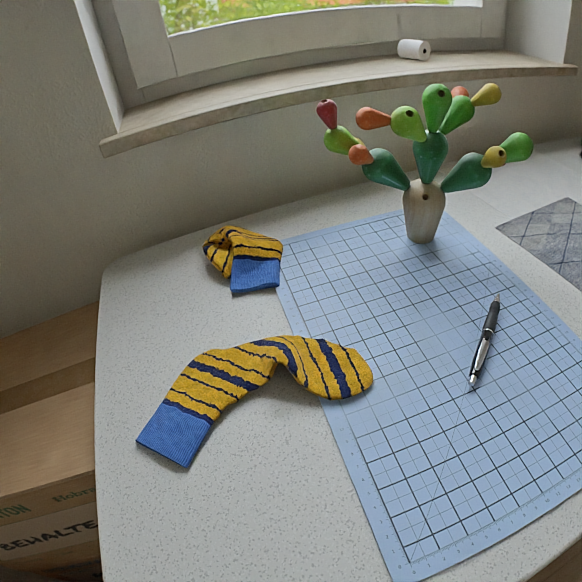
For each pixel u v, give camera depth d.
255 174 0.621
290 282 0.468
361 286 0.447
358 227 0.540
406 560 0.226
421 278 0.443
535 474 0.251
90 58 0.413
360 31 0.668
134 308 0.475
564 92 0.717
